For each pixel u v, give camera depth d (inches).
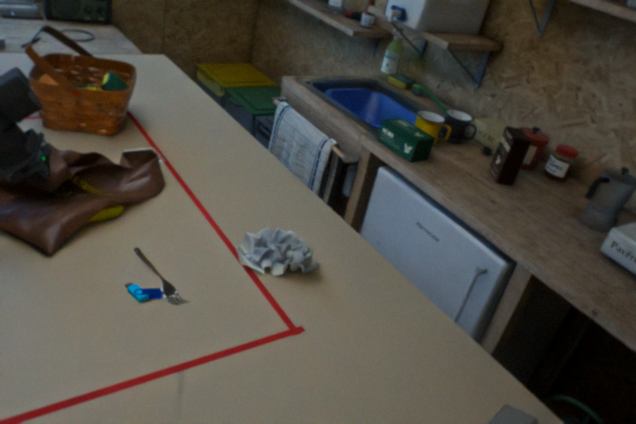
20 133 39.10
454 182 59.26
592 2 54.52
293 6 110.16
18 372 31.04
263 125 96.80
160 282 39.57
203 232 45.69
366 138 64.79
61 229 40.18
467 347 40.32
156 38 112.56
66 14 91.13
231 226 47.23
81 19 92.69
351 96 80.33
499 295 54.97
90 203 42.82
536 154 65.28
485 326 57.25
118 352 33.60
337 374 35.63
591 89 64.27
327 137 68.15
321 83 78.20
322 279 43.61
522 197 59.54
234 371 34.16
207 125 63.20
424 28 68.78
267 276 42.55
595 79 63.72
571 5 64.71
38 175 40.51
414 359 38.18
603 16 61.95
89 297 36.95
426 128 65.01
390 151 62.78
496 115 75.37
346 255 47.04
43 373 31.31
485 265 54.29
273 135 76.40
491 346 54.58
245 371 34.33
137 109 63.04
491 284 54.04
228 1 116.70
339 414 33.02
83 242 41.57
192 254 42.97
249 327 37.59
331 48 102.35
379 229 66.53
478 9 72.21
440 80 82.43
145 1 107.52
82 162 48.02
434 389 36.22
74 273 38.59
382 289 44.08
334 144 67.10
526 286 50.28
